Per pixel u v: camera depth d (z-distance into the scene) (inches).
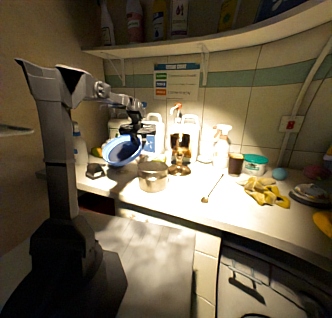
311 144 36.94
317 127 35.88
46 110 11.04
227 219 23.32
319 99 34.70
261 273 27.15
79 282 13.08
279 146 38.95
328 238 21.96
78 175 35.13
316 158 37.42
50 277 13.60
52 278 12.27
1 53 32.24
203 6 37.34
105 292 15.16
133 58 45.75
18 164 34.61
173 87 43.90
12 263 18.94
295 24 29.55
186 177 34.73
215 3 36.56
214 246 26.01
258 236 21.73
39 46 36.02
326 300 24.95
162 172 28.28
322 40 33.09
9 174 33.89
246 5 35.10
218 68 38.85
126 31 44.78
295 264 25.86
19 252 19.82
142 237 20.70
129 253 18.67
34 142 36.20
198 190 30.12
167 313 14.27
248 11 35.14
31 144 35.81
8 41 32.96
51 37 37.74
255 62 36.12
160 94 45.78
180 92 43.60
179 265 17.48
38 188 38.30
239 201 27.26
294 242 20.58
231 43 32.92
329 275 25.76
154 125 27.91
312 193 26.68
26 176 36.00
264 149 40.25
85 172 35.11
